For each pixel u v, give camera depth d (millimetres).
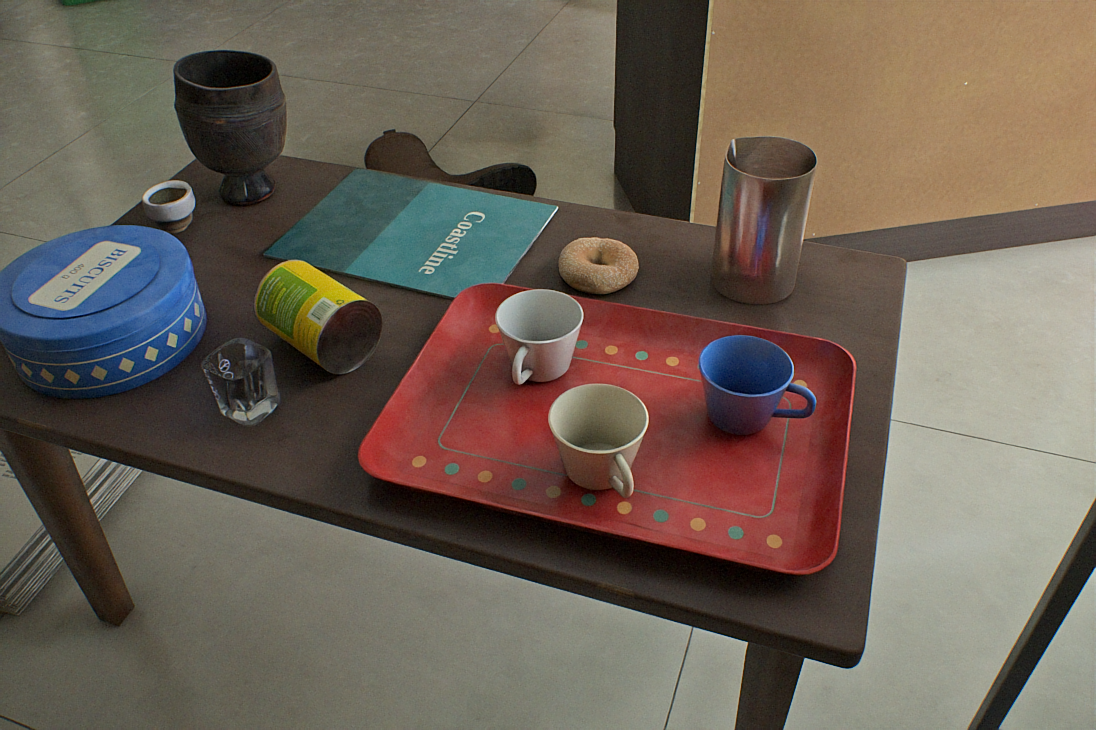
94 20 2789
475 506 760
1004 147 1581
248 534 1278
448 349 901
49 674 1119
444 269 1009
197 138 1047
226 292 993
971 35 1428
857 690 1081
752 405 768
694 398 847
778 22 1351
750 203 884
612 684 1095
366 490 775
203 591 1207
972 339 1560
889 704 1067
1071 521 1262
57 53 2600
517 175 1809
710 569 707
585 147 2100
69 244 928
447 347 901
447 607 1181
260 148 1066
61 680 1112
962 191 1624
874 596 1179
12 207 1961
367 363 899
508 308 866
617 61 1845
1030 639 836
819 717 1057
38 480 988
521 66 2448
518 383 822
